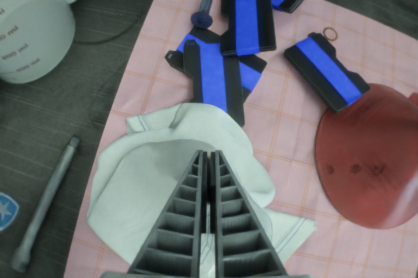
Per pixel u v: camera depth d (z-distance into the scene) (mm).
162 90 353
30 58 301
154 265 97
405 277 327
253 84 351
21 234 311
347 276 324
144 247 97
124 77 353
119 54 360
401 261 331
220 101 337
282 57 371
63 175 321
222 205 120
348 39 384
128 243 306
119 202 307
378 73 378
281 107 358
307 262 325
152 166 282
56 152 333
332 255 328
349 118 326
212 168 148
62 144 335
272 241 321
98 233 304
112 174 318
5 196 317
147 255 97
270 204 336
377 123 299
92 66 355
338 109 332
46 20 280
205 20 350
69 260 309
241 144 330
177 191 128
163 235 105
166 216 114
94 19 368
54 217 319
